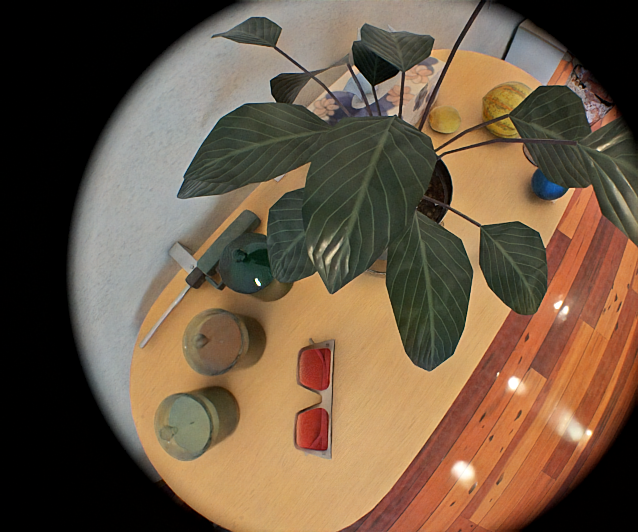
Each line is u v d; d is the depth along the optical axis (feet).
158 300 1.204
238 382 1.107
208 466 1.007
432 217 0.937
